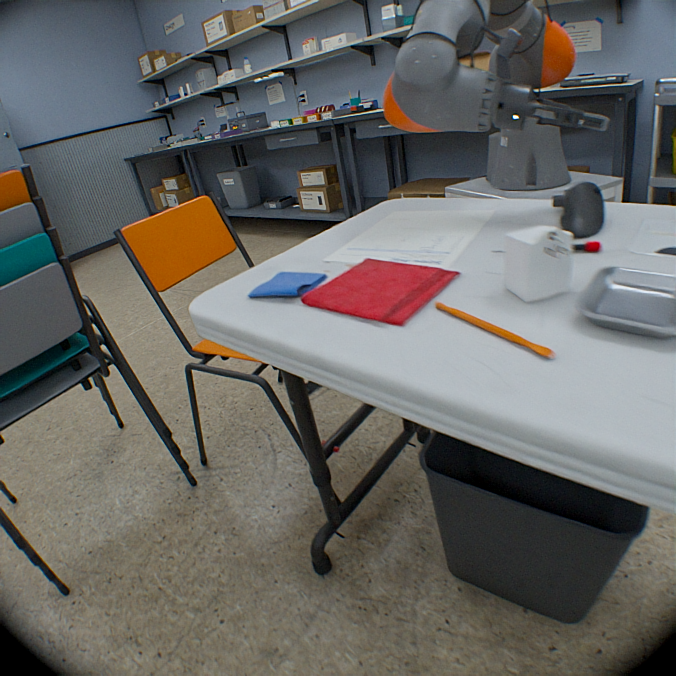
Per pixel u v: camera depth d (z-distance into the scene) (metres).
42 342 0.867
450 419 0.340
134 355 2.075
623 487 0.261
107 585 0.954
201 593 0.916
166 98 4.221
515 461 0.894
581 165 2.341
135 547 1.054
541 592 0.703
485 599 0.805
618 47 1.938
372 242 0.713
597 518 0.821
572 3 1.971
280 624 0.829
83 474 1.341
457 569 0.833
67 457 1.432
